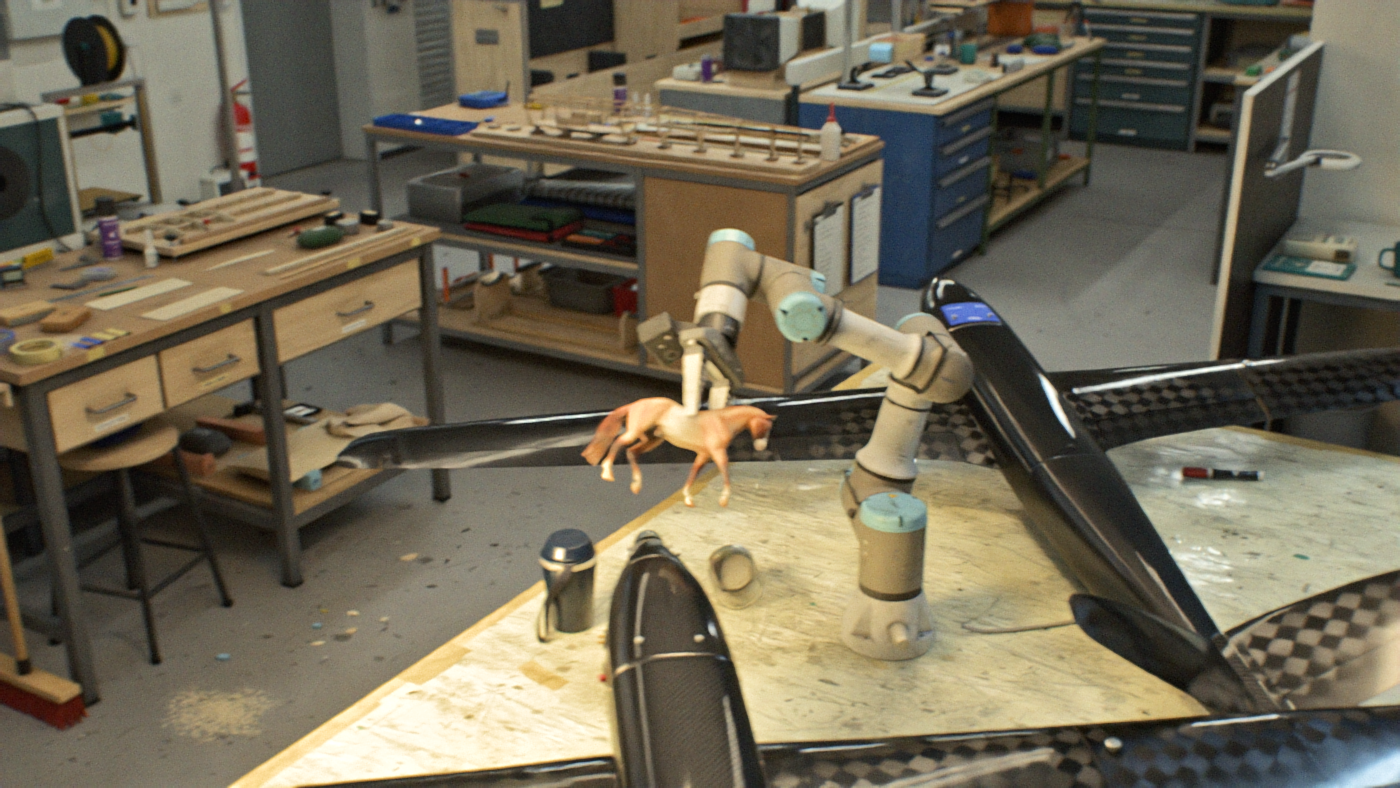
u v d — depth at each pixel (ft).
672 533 7.868
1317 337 15.219
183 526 14.267
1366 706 5.425
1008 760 5.135
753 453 7.974
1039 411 7.874
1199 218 24.957
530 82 27.103
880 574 6.581
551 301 19.147
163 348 11.344
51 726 11.116
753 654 6.721
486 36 25.280
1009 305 20.569
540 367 18.358
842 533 7.855
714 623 5.543
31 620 11.353
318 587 13.110
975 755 5.160
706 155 16.121
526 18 24.784
